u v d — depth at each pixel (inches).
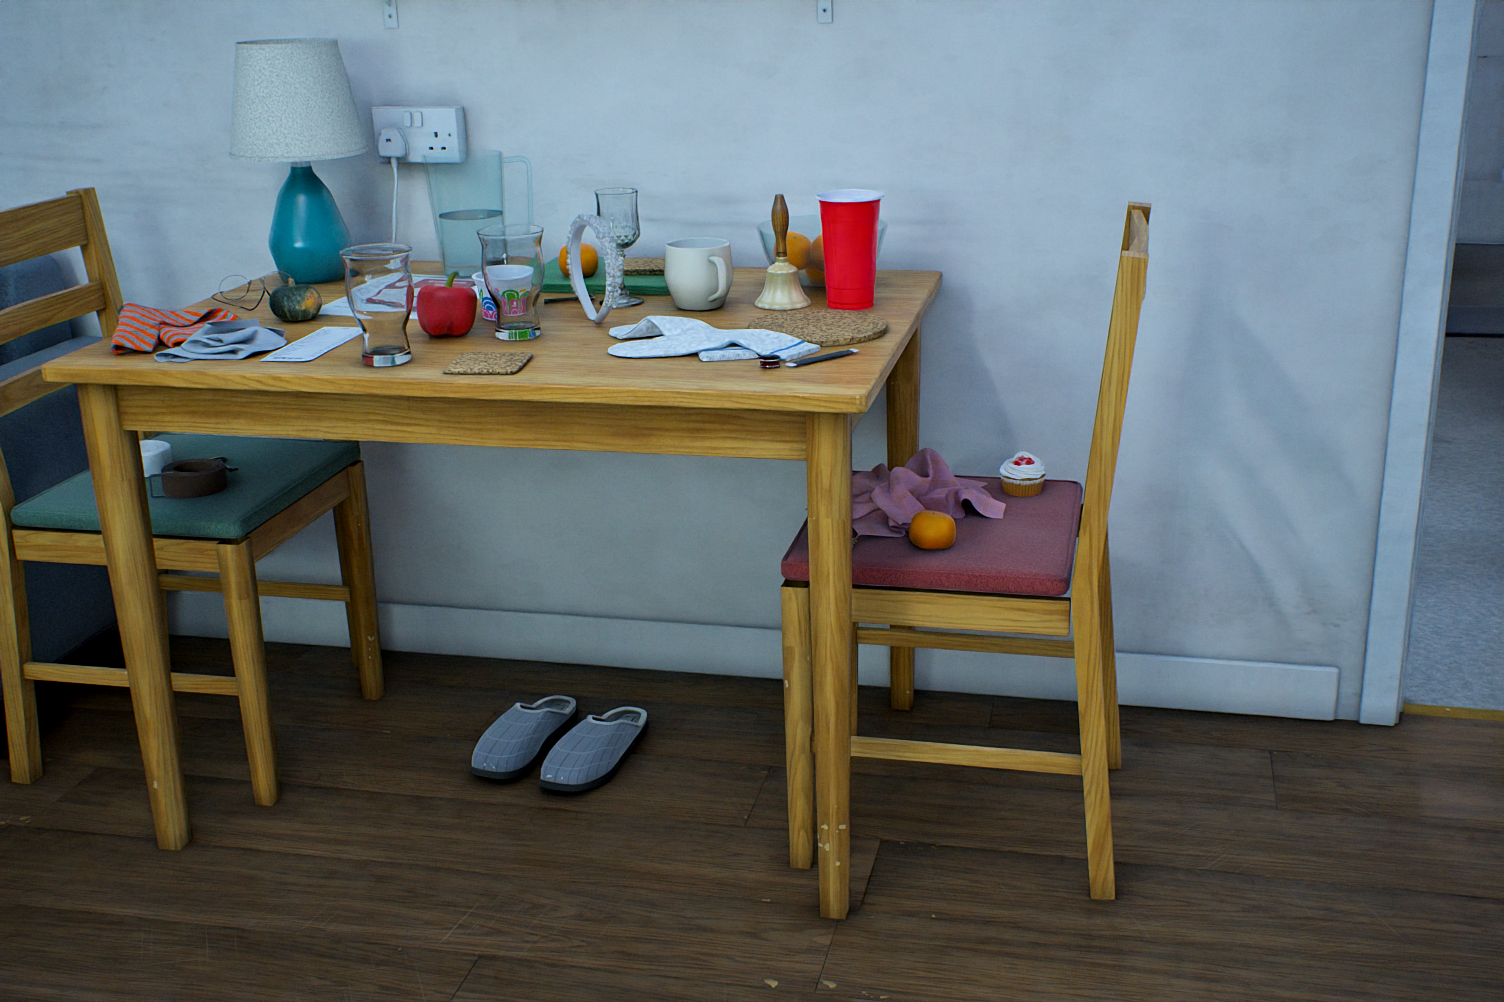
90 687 118.61
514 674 118.77
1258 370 102.99
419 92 109.20
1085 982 82.89
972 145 102.42
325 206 104.40
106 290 109.56
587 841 96.80
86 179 116.65
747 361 83.97
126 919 90.48
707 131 105.79
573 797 101.75
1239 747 105.75
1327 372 102.11
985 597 86.02
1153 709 111.03
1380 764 103.23
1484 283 232.62
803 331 88.30
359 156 111.58
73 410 111.20
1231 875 91.76
